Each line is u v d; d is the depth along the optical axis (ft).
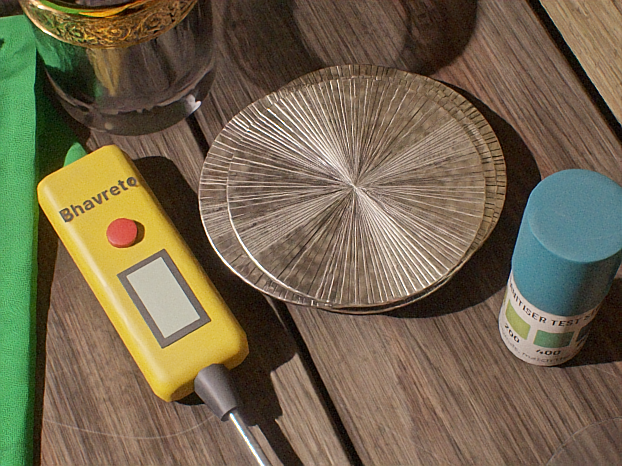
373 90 1.786
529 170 1.799
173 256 1.676
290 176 1.727
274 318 1.703
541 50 1.889
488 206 1.713
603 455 1.615
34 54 1.823
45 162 1.804
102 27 1.600
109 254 1.679
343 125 1.761
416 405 1.648
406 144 1.746
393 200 1.708
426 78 1.844
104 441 1.632
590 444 1.621
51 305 1.718
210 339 1.623
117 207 1.711
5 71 1.820
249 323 1.701
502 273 1.729
